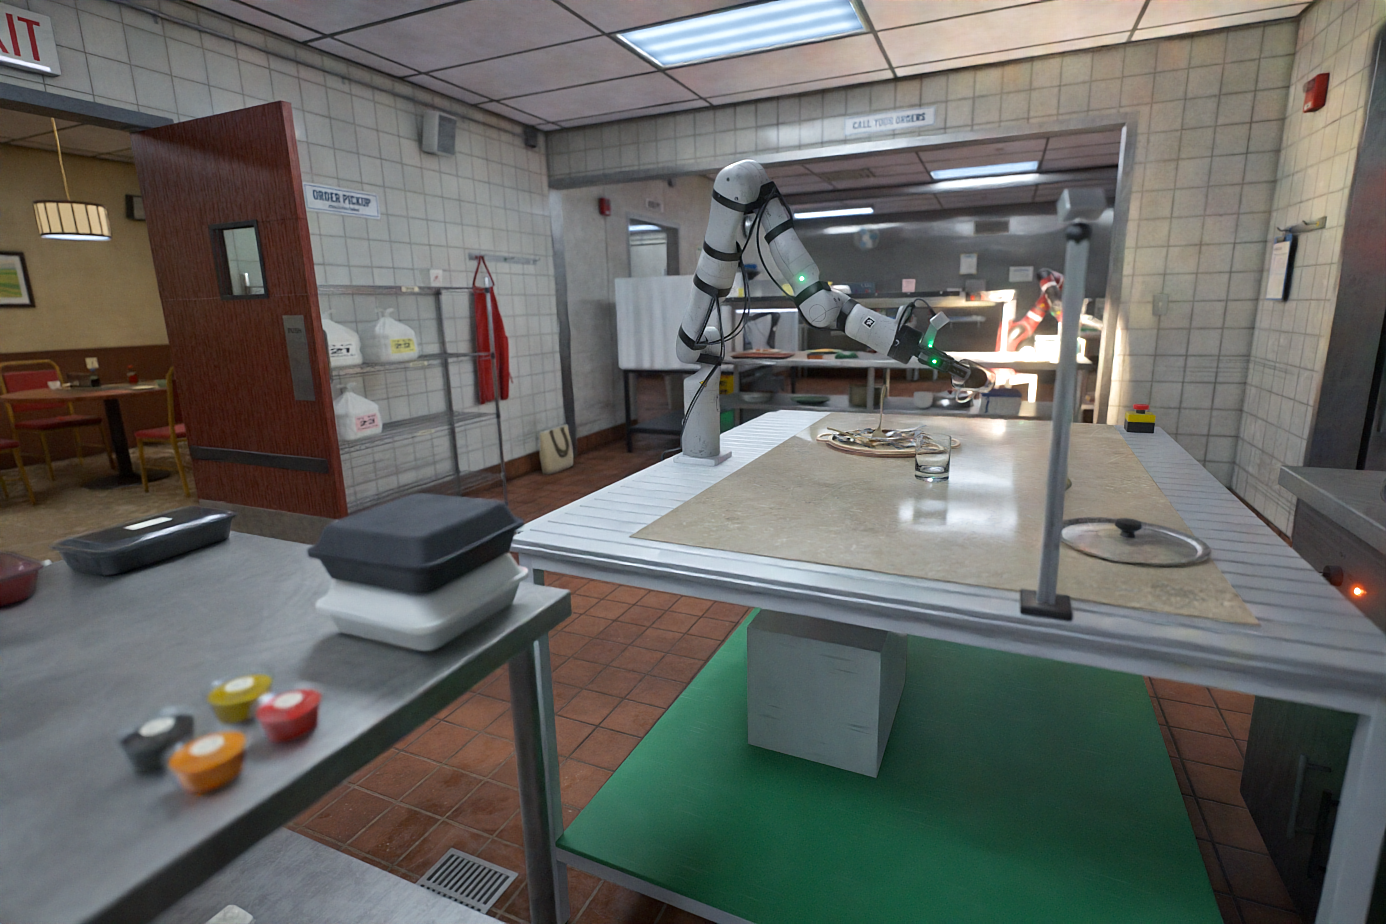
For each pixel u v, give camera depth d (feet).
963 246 33.656
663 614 9.213
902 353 4.579
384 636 2.687
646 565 3.596
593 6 10.035
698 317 5.274
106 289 21.150
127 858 1.676
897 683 5.607
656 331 18.197
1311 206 10.140
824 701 4.930
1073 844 4.247
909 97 13.592
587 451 19.765
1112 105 12.285
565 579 10.484
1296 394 10.209
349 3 9.750
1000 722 5.485
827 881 4.020
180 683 2.472
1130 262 12.654
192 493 16.158
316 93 11.441
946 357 4.674
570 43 11.414
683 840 4.355
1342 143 9.317
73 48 8.467
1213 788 5.730
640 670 7.809
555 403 18.205
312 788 2.012
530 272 16.899
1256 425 11.683
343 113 11.924
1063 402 2.695
